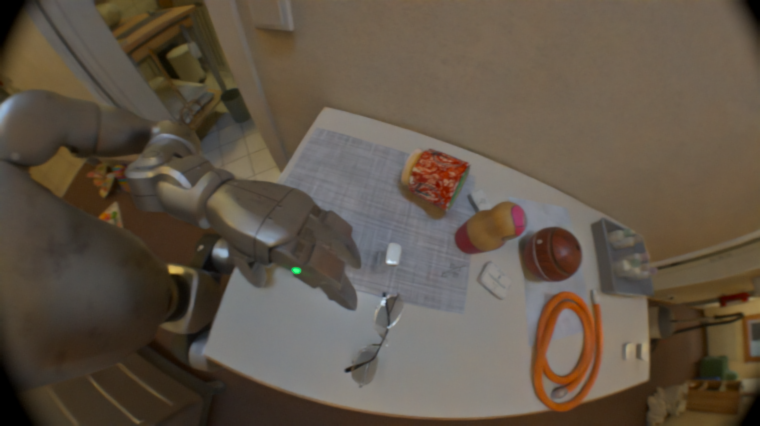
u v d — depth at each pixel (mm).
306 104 417
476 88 297
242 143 1275
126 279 140
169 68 1311
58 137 62
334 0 216
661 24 92
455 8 198
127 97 509
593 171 353
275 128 508
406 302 268
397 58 286
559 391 221
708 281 579
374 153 365
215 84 1495
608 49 160
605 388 236
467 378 234
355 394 206
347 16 236
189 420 377
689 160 200
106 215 817
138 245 168
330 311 247
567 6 144
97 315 94
